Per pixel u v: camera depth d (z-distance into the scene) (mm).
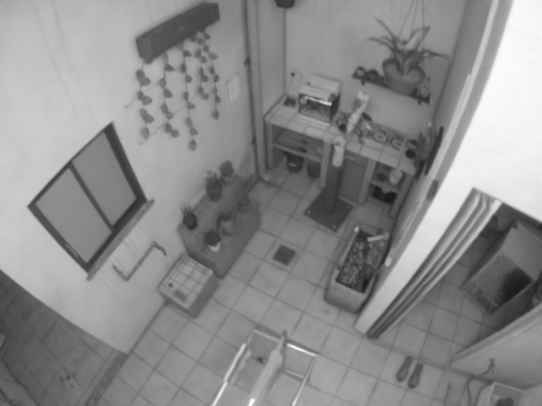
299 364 2554
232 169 2896
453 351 2505
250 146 3367
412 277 1840
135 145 1869
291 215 3531
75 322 1804
